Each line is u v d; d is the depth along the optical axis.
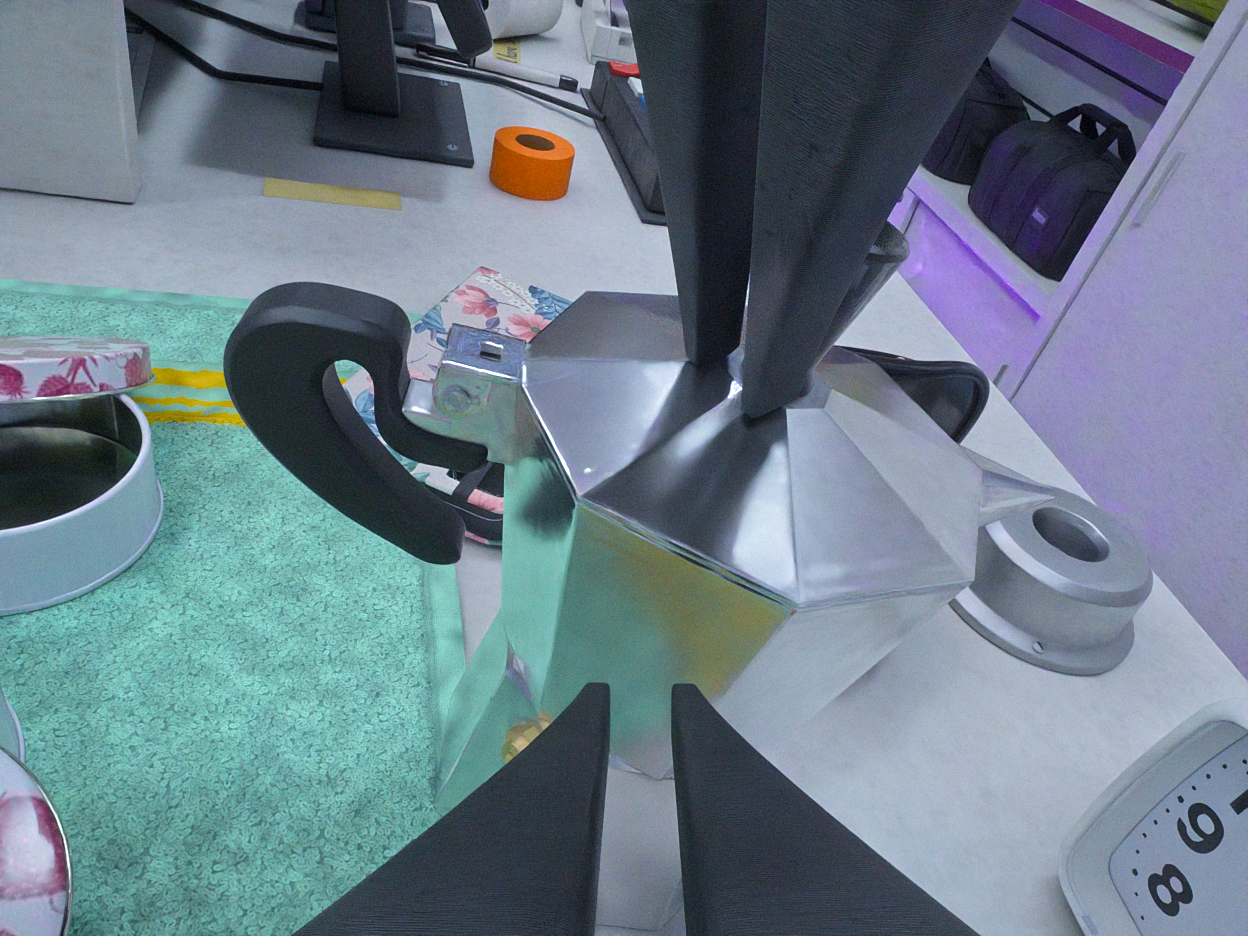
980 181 1.706
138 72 0.584
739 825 0.090
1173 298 1.277
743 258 0.162
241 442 0.335
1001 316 1.643
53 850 0.186
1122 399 1.353
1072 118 1.592
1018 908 0.263
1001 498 0.189
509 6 0.784
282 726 0.251
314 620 0.281
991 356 1.663
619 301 0.202
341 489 0.187
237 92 0.597
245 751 0.243
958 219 1.732
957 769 0.298
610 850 0.215
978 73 1.834
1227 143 1.209
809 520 0.155
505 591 0.211
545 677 0.190
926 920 0.072
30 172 0.436
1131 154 1.518
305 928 0.071
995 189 1.650
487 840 0.086
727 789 0.099
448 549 0.199
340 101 0.608
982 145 1.790
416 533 0.195
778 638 0.152
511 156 0.556
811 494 0.159
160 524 0.295
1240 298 1.181
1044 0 1.539
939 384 0.393
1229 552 1.179
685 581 0.152
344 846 0.229
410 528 0.194
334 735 0.252
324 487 0.187
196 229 0.452
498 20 0.796
